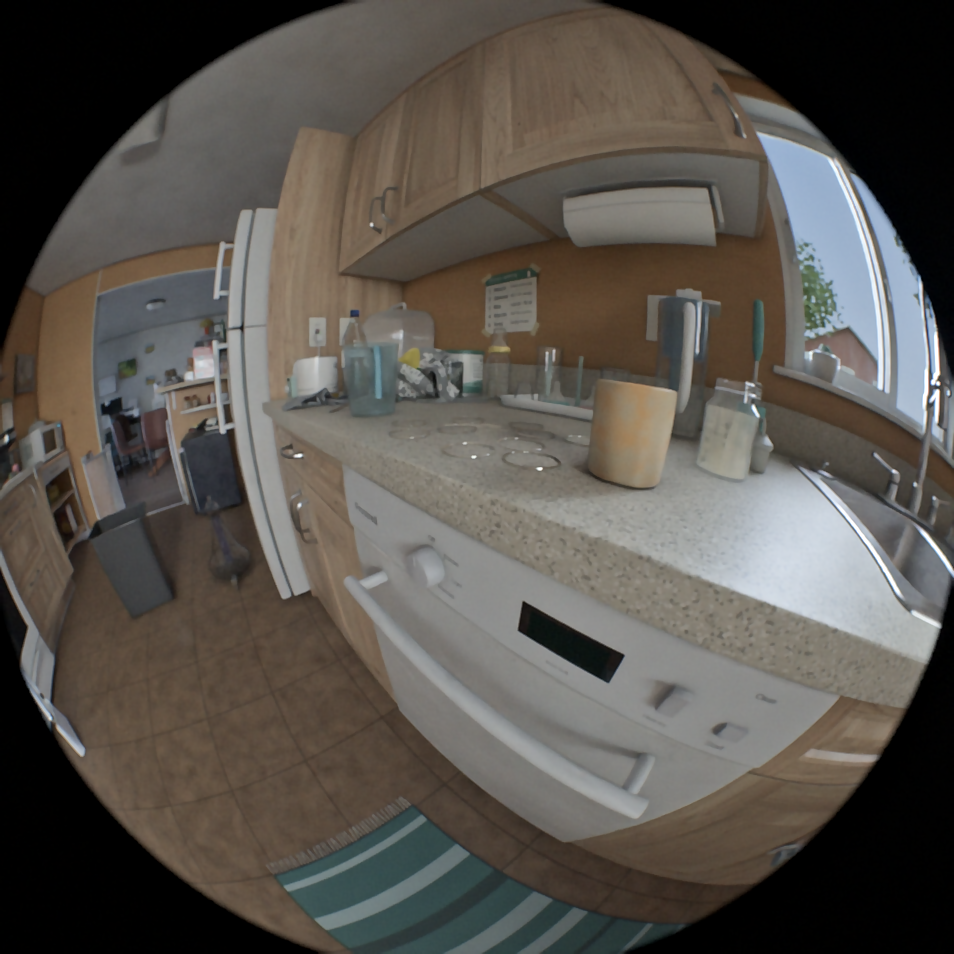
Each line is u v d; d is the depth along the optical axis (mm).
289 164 549
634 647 156
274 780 435
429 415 487
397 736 688
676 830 133
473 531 208
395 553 357
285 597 1144
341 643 1016
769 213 232
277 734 590
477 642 287
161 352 2975
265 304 786
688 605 111
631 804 115
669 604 118
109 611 661
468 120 360
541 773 278
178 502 1972
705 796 117
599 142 244
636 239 371
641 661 153
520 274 758
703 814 111
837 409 282
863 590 57
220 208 975
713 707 115
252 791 366
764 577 97
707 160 165
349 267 865
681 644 132
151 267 1018
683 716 131
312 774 501
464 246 752
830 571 84
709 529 145
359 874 229
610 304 618
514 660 251
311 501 694
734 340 436
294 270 795
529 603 214
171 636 767
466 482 208
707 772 114
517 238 674
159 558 954
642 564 126
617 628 163
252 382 850
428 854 330
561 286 691
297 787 443
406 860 303
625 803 118
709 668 119
